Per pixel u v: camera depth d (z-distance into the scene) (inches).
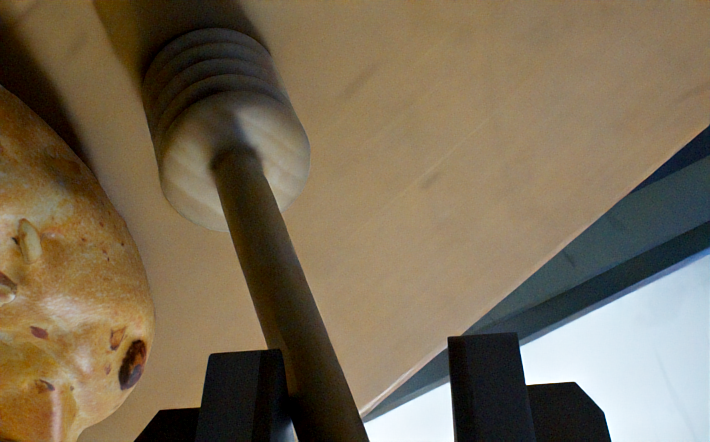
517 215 9.12
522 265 9.32
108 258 7.67
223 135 7.23
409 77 8.47
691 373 19.62
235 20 8.05
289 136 7.33
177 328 8.96
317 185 8.69
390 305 9.24
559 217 9.20
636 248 19.40
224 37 7.96
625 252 19.42
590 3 8.50
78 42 7.91
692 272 18.76
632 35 8.67
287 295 6.08
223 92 7.23
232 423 4.95
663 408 19.82
